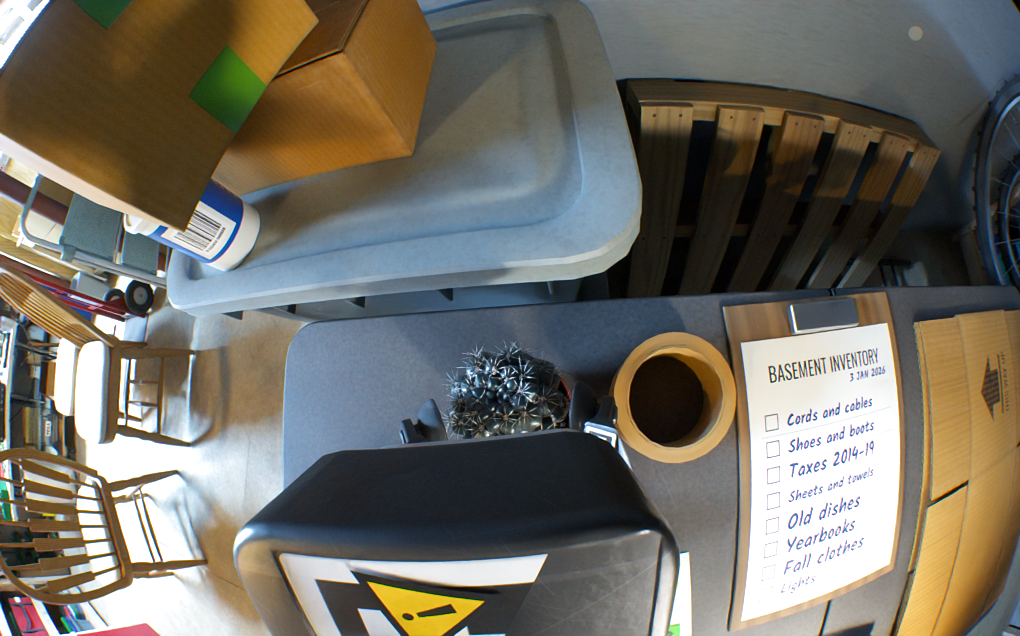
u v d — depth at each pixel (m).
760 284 0.884
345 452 0.054
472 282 0.325
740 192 0.581
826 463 0.245
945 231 0.703
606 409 0.204
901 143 0.360
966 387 0.186
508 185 0.319
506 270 0.299
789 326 0.284
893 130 0.362
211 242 0.330
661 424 0.300
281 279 0.344
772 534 0.246
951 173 0.432
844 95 0.418
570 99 0.326
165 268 1.470
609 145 0.295
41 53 0.051
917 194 0.429
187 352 1.340
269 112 0.272
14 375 1.653
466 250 0.302
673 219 0.667
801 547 0.233
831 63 0.363
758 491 0.260
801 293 0.289
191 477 1.254
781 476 0.257
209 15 0.147
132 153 0.148
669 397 0.304
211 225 0.318
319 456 0.366
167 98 0.154
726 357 0.298
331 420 0.372
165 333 1.482
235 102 0.205
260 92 0.221
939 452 0.187
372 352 0.377
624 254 0.304
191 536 1.197
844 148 0.430
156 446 1.354
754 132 0.469
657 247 0.738
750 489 0.263
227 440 1.237
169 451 1.320
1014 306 0.156
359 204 0.355
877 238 0.576
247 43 0.188
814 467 0.248
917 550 0.174
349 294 0.353
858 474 0.231
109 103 0.116
